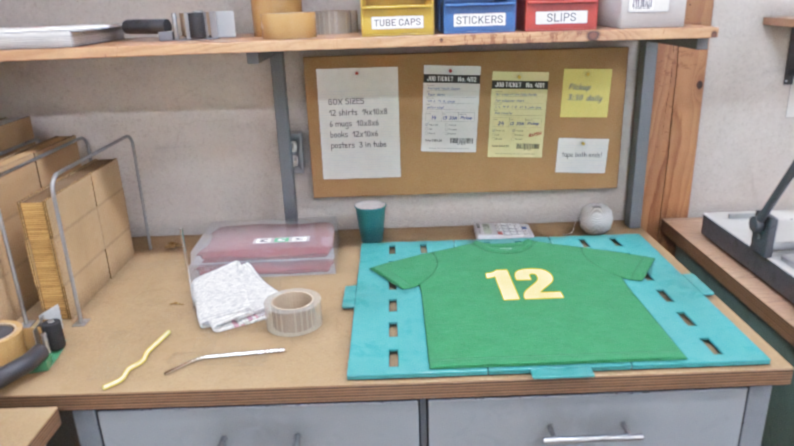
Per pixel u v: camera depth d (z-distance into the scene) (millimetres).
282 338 1201
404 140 1649
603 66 1595
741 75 1655
